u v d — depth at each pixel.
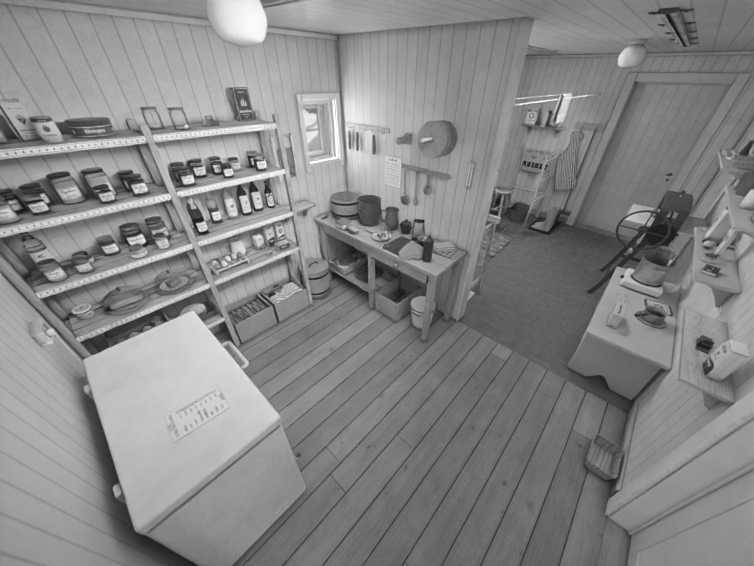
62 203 1.605
